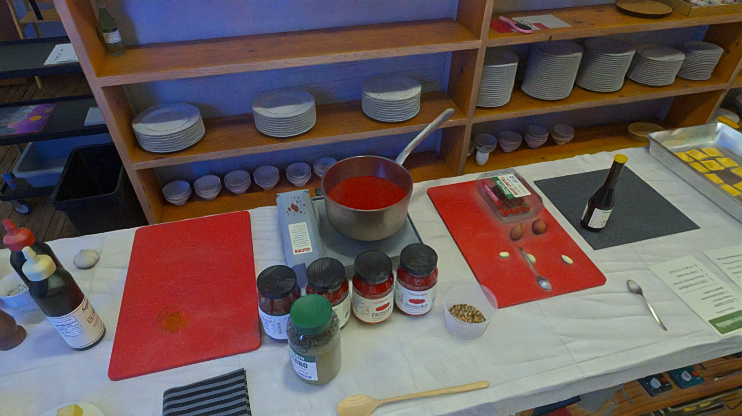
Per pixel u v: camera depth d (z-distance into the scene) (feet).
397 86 7.708
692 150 5.025
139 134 6.644
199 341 3.129
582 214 4.208
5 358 3.075
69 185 6.927
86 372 2.997
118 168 7.778
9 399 2.856
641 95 8.407
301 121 7.049
